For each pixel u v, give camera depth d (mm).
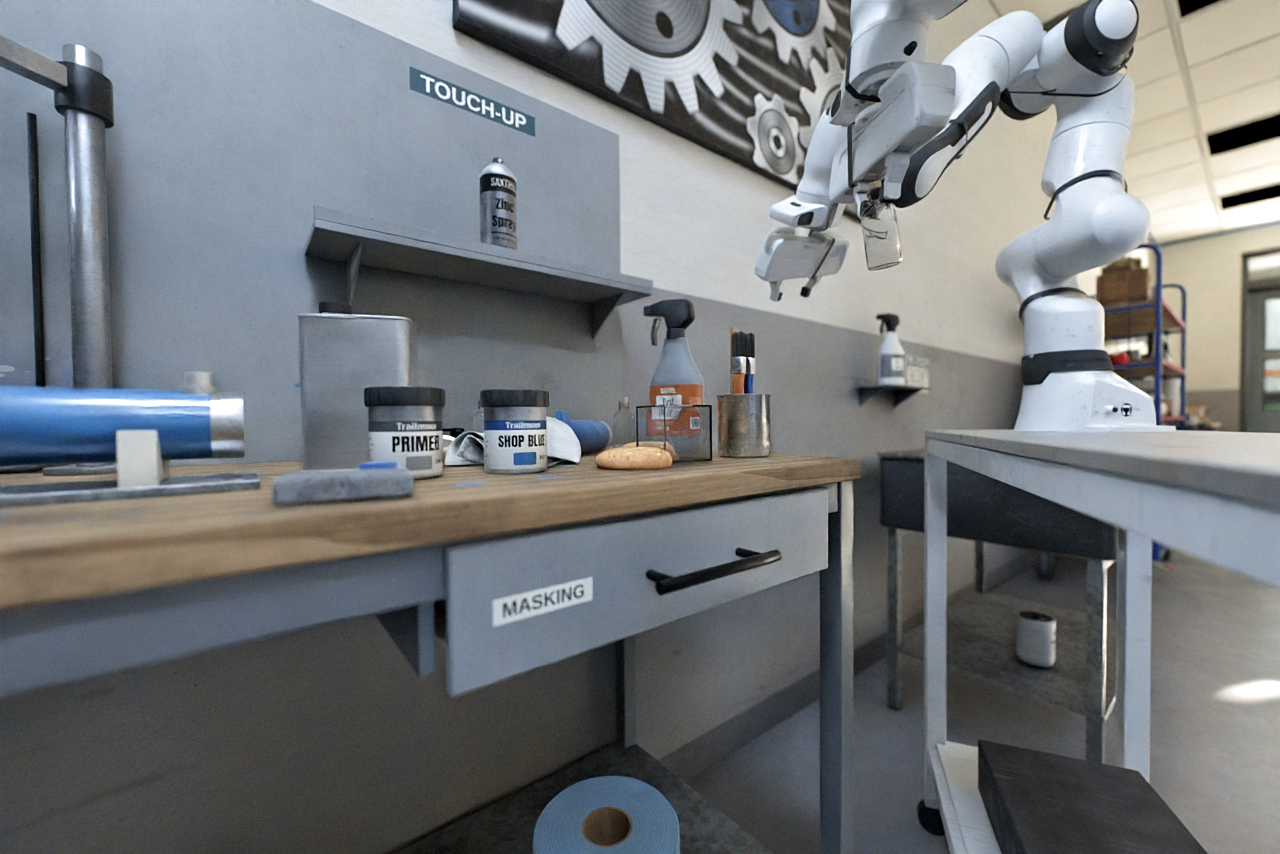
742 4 1390
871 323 1922
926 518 1138
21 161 601
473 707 965
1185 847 736
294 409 773
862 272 1876
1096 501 374
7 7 593
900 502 1587
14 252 598
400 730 883
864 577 1907
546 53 1015
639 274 1210
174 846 701
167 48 680
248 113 734
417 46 890
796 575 627
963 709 1642
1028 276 925
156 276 675
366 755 850
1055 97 904
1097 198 807
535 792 993
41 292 602
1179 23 2847
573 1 1053
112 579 252
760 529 582
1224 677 1829
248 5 733
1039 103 925
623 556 457
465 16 912
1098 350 850
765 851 852
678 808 949
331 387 549
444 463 661
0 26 590
